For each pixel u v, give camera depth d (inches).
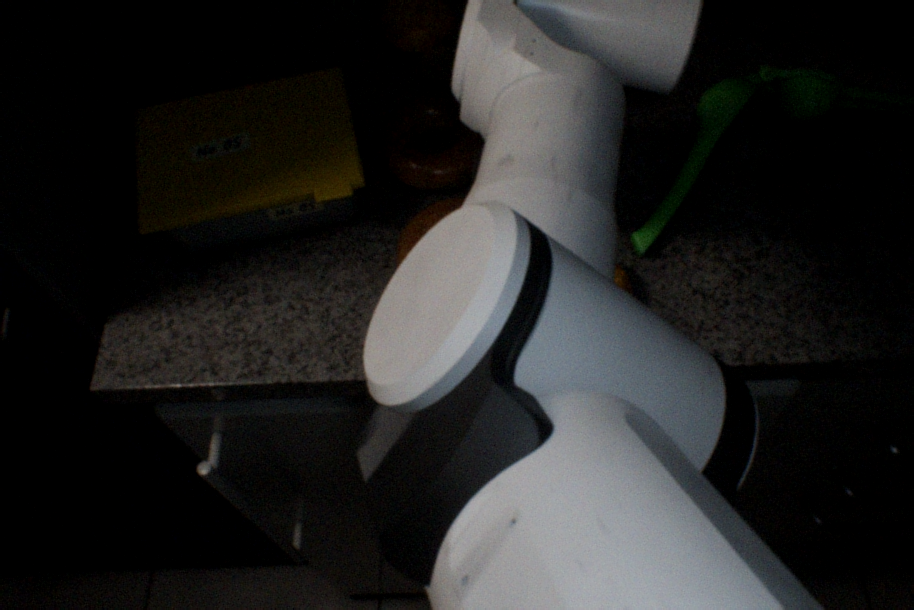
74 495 43.39
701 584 7.00
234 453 31.44
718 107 27.72
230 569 58.43
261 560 56.57
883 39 30.77
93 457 38.47
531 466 8.84
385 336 11.22
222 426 29.07
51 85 25.66
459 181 28.49
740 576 7.16
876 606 54.81
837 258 27.03
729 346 25.72
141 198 26.57
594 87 15.53
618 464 8.62
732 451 11.58
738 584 7.05
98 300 27.99
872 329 25.72
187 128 27.92
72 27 27.07
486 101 16.42
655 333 11.26
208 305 27.54
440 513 9.14
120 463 39.23
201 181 26.77
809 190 28.41
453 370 9.76
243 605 57.18
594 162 14.55
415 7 31.93
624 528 7.70
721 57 31.64
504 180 13.89
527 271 10.00
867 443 36.20
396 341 10.85
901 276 26.57
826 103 28.18
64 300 26.07
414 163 28.20
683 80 31.18
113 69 29.78
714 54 31.74
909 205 27.87
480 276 9.90
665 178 29.01
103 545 52.41
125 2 30.96
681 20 17.49
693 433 11.22
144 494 43.44
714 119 27.87
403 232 27.17
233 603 57.29
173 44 33.72
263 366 26.31
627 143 29.87
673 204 27.42
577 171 14.10
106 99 29.16
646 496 8.12
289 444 30.71
